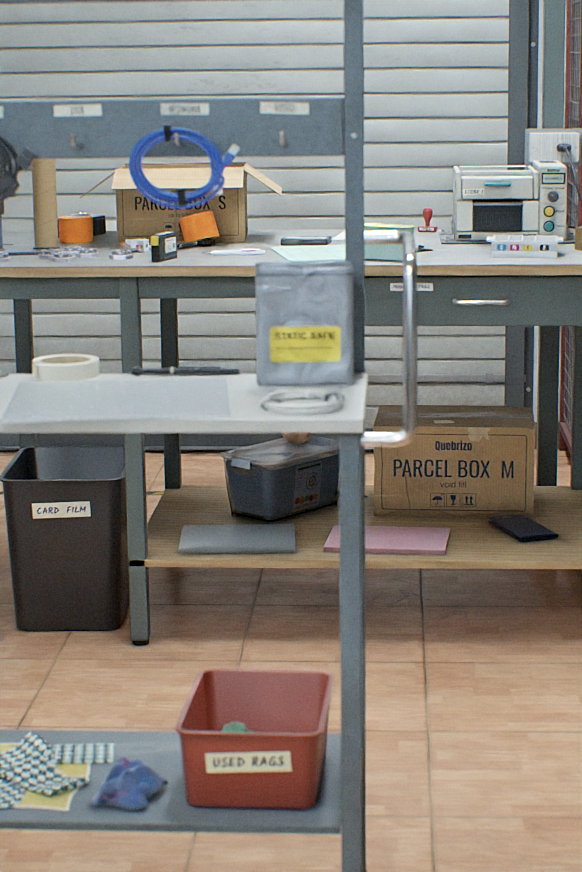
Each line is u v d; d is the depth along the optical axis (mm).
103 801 2575
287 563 3953
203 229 4131
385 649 3971
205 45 5670
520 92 5621
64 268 3814
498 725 3518
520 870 2895
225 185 4112
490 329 5799
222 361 5878
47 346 5893
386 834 3036
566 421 5735
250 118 2634
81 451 4357
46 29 5679
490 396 5845
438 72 5640
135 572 3977
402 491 4292
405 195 5727
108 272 3810
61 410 2441
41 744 2750
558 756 3360
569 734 3467
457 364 5830
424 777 3272
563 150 4380
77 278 3852
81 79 5706
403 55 5633
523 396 5823
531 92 5679
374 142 5703
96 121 2648
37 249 4053
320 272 2563
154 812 2554
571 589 4391
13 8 5670
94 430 2390
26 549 4069
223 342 5858
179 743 2808
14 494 4037
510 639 4027
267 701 2783
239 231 4224
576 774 3275
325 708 2615
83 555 4069
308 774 2537
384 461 4282
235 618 4200
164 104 2637
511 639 4027
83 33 5674
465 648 3971
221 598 4354
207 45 5670
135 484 3935
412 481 4284
